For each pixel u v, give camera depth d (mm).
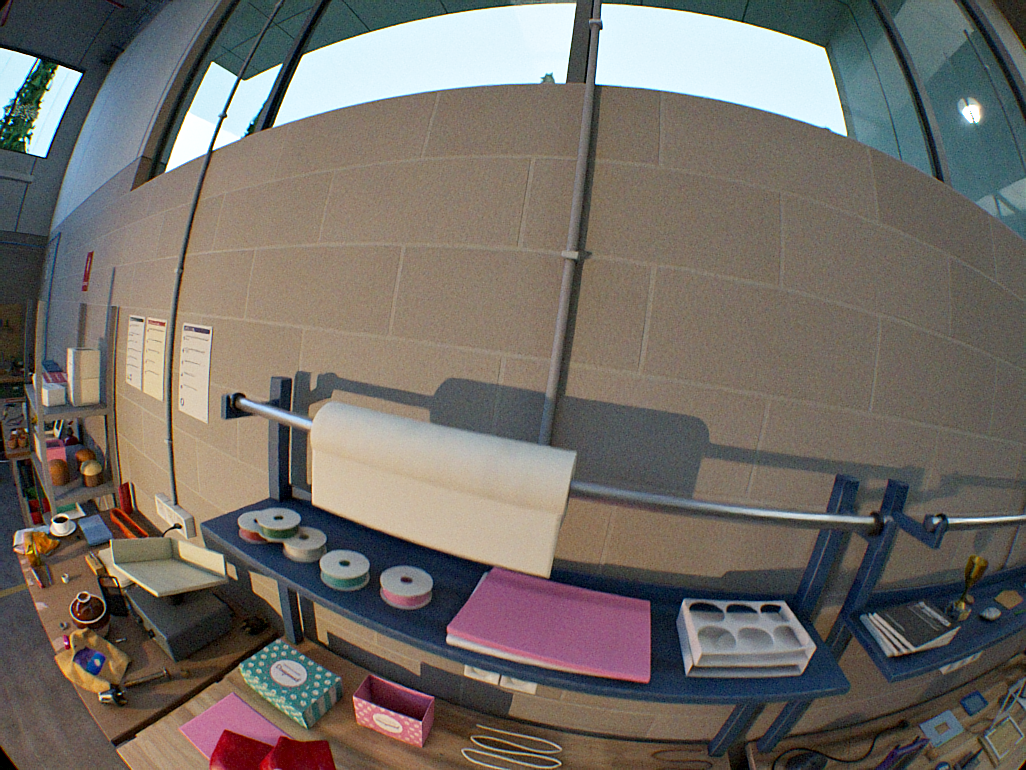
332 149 818
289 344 857
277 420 625
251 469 913
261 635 866
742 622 522
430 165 755
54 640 319
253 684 604
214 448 956
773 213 602
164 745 303
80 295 1385
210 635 733
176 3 1355
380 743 593
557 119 689
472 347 747
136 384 1097
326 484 562
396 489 531
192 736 378
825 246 578
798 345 604
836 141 547
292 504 811
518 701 759
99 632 471
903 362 540
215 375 940
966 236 456
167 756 280
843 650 566
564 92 682
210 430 957
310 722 576
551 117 692
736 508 459
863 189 541
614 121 663
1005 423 432
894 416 550
